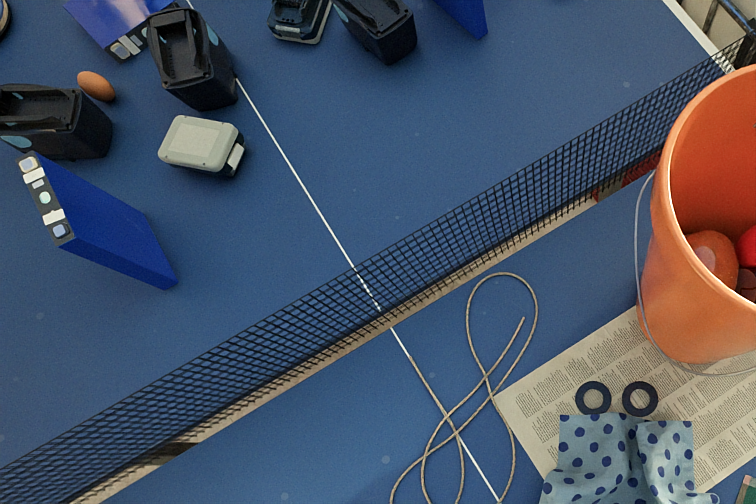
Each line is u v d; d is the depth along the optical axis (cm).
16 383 55.2
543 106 64.0
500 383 55.6
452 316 57.6
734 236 53.5
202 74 57.6
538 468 54.0
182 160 57.5
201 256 58.8
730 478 54.1
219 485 53.1
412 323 57.4
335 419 54.8
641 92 64.7
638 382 55.8
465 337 57.1
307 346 52.3
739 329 34.8
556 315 57.9
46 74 63.9
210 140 57.8
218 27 65.8
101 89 60.7
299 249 59.2
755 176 44.2
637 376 56.4
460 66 65.1
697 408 55.7
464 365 56.4
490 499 53.2
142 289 57.8
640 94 64.6
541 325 57.6
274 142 62.2
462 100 64.0
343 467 53.7
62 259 58.4
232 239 59.3
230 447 54.0
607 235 60.2
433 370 56.2
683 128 32.5
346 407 55.2
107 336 56.5
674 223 30.2
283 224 59.8
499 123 63.3
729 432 55.2
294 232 59.6
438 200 60.8
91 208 50.5
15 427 54.1
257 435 54.3
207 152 57.5
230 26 65.9
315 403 55.2
